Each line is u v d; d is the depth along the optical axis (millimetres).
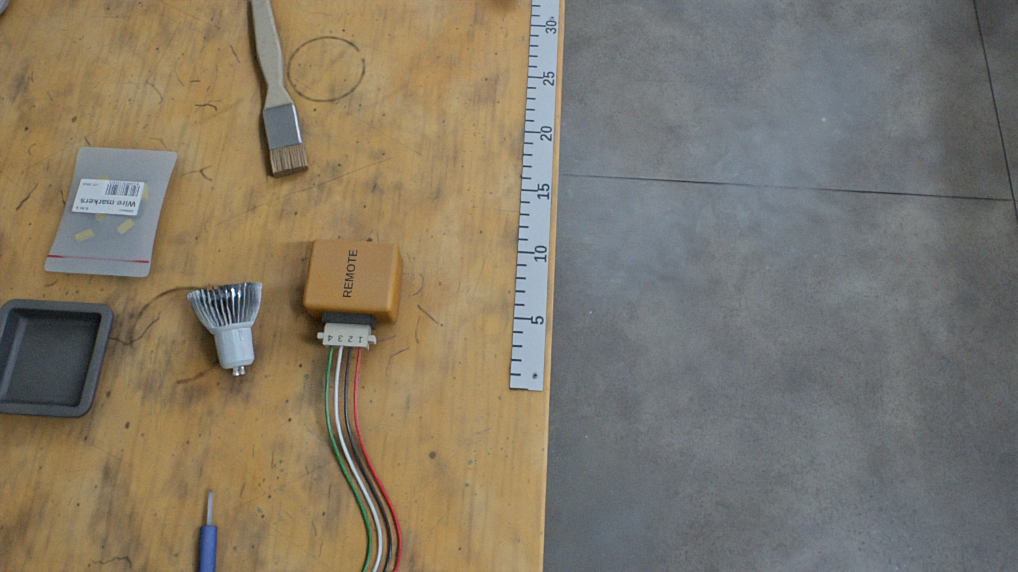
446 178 566
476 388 511
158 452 493
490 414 505
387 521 478
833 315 1479
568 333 1460
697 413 1409
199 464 491
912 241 1536
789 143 1613
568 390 1421
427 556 473
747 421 1404
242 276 537
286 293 533
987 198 1573
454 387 511
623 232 1536
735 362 1444
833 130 1626
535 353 518
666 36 1707
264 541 475
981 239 1540
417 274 539
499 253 545
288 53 604
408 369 515
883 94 1660
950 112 1645
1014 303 1492
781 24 1722
